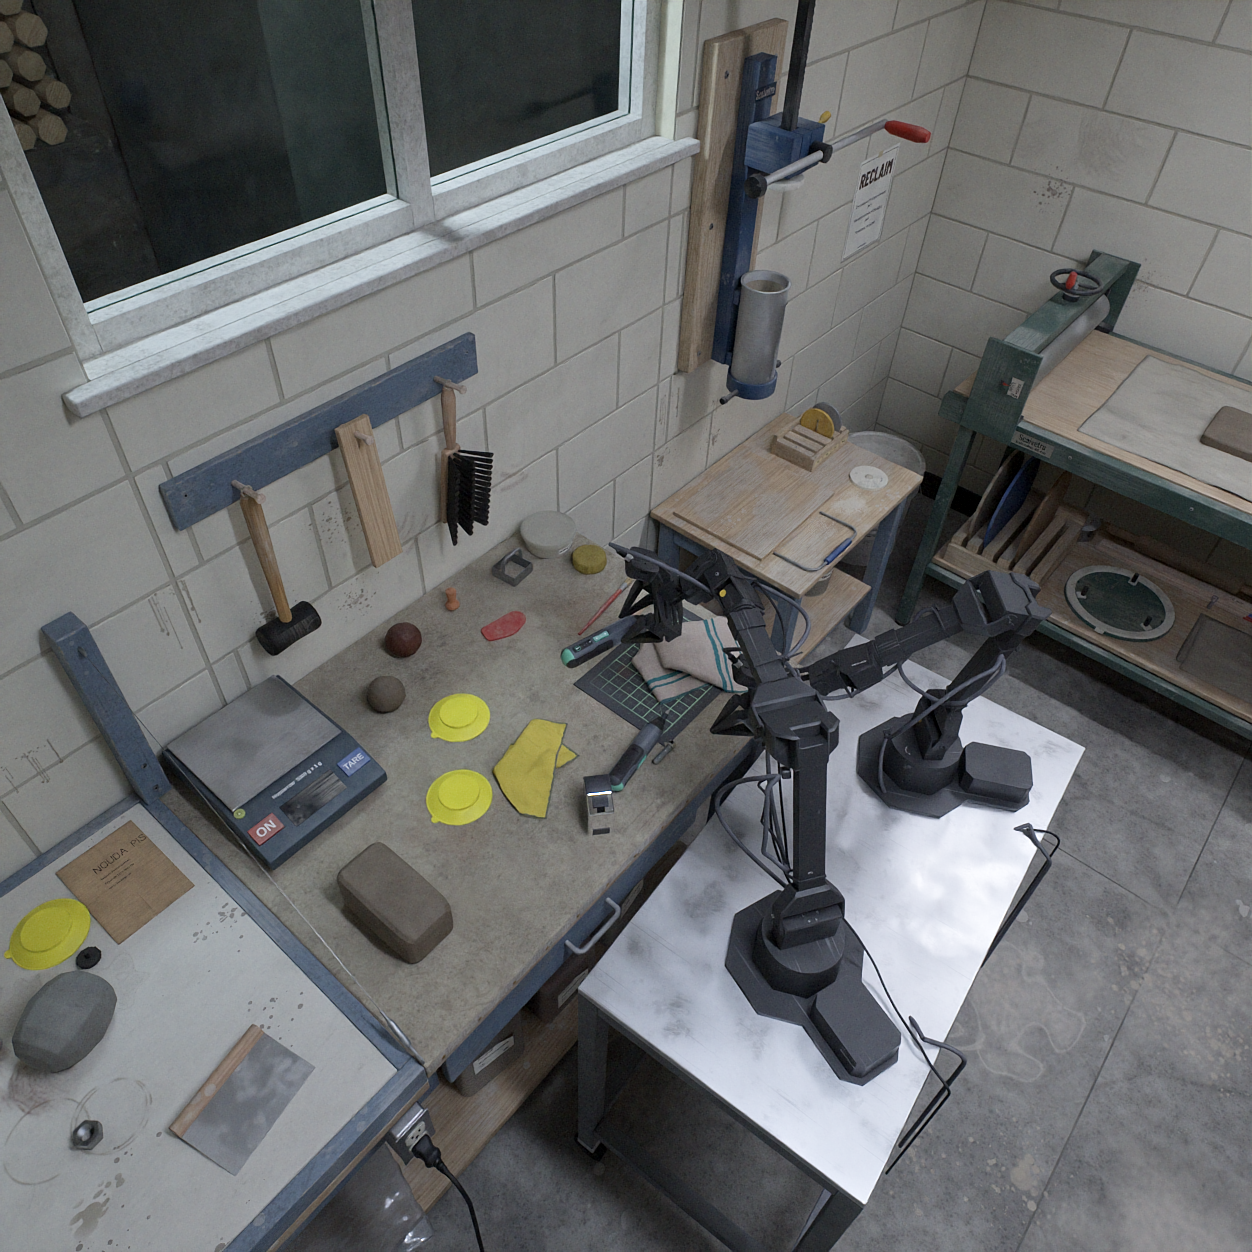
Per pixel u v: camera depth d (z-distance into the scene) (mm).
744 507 2543
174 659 1539
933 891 1570
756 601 1462
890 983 1458
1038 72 2644
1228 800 2703
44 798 1473
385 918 1378
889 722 1804
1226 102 2410
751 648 1386
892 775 1705
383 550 1682
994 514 2766
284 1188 1205
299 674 1789
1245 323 2644
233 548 1527
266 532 1478
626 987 1437
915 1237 1924
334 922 1454
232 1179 1209
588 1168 1987
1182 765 2784
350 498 1671
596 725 1738
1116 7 2452
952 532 3488
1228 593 2889
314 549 1663
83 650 1324
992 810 1686
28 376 1153
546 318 1845
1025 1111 2100
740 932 1497
